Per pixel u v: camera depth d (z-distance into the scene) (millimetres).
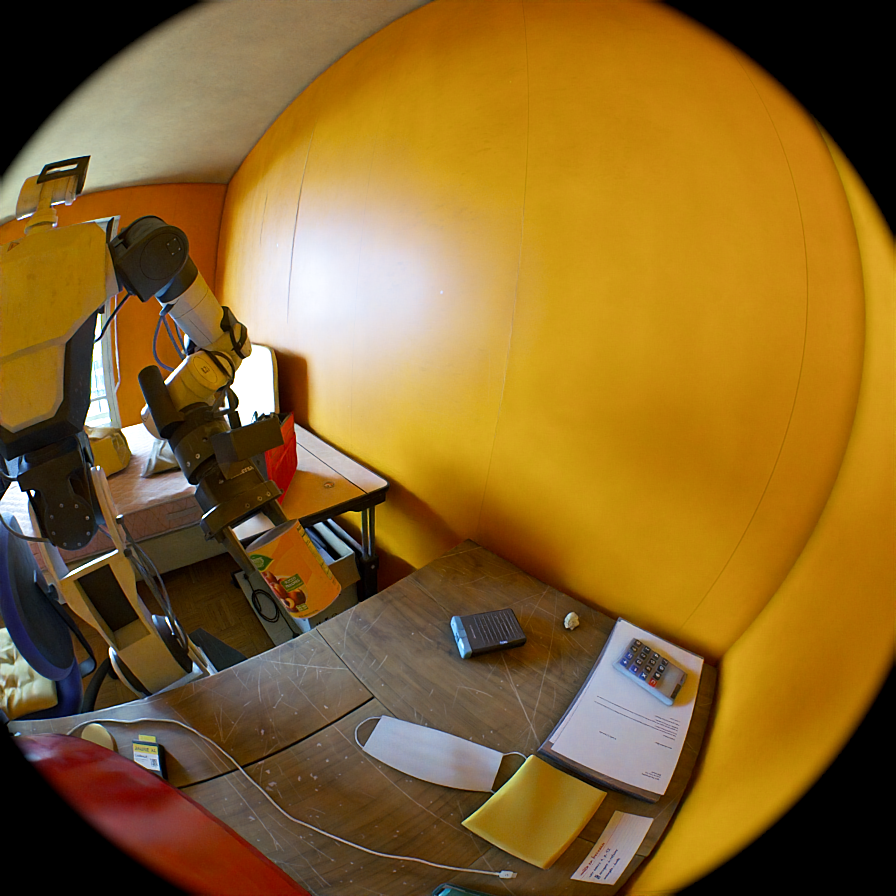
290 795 185
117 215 1210
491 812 185
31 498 188
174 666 362
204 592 1177
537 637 477
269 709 301
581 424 519
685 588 419
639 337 410
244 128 1067
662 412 414
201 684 297
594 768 221
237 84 574
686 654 369
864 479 111
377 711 335
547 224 450
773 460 285
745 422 314
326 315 993
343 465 950
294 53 465
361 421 978
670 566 439
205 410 326
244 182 1515
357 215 775
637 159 287
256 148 1321
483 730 315
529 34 211
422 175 586
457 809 199
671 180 267
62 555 621
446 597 563
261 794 173
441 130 502
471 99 415
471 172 504
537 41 219
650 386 418
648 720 271
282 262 1175
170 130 718
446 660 431
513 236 502
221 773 179
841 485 170
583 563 568
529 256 496
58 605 335
